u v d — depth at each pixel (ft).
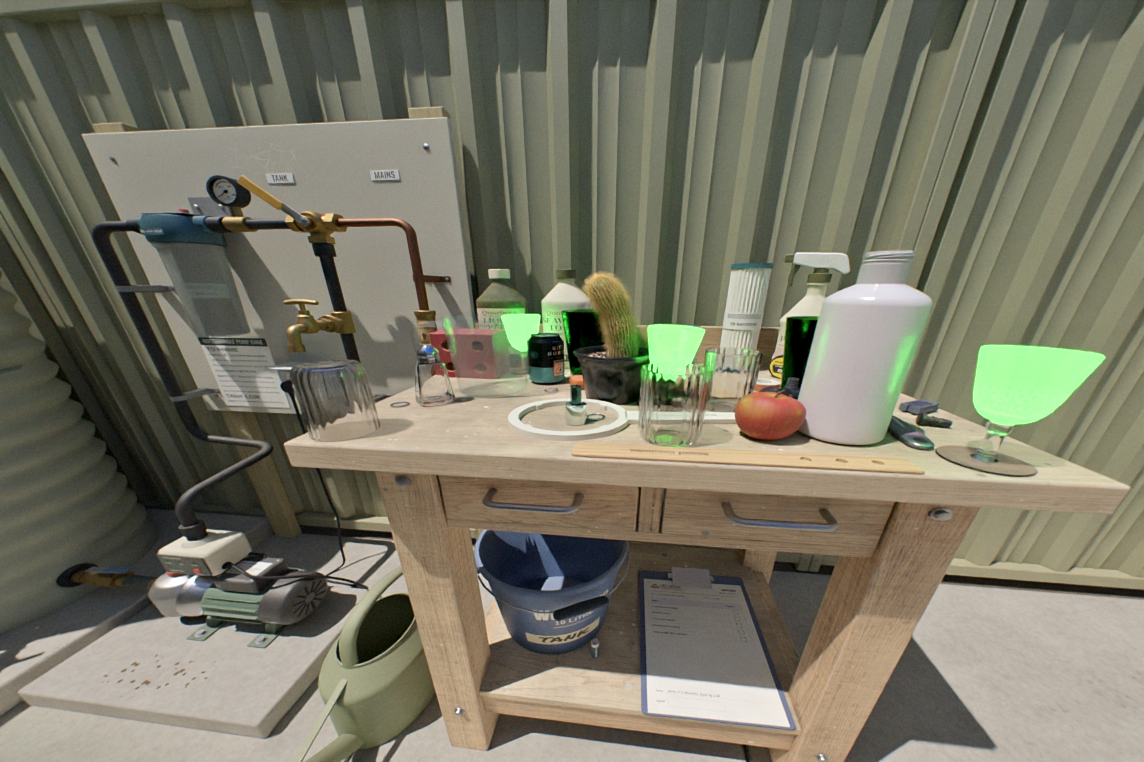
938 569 1.391
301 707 2.559
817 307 2.135
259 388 3.415
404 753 2.308
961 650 2.979
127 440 4.098
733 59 2.351
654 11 2.267
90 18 2.568
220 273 2.812
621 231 2.816
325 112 2.703
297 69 2.614
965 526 1.305
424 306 2.655
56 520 3.048
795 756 1.983
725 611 2.618
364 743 2.293
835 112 2.400
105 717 2.496
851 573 1.581
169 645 2.825
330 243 2.569
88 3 2.515
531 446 1.264
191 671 2.635
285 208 2.392
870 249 2.677
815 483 1.119
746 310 2.222
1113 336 2.672
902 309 1.071
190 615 2.861
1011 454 1.215
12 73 2.831
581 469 1.192
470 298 2.873
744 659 2.280
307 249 2.851
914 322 1.091
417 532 1.612
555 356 1.996
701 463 1.147
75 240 3.336
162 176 2.749
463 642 1.892
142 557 3.659
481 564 2.145
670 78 2.361
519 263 2.992
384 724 2.303
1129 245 2.513
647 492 1.442
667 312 3.019
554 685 2.147
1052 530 3.432
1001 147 2.382
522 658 2.302
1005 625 3.201
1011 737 2.402
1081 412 2.983
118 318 3.617
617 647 2.375
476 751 2.319
